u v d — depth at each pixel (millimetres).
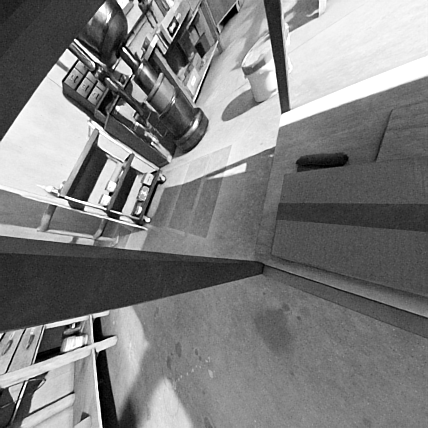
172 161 1798
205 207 995
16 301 51
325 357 378
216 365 578
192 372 642
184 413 598
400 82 312
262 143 819
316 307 428
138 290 94
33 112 1066
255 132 893
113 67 1441
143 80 997
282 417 391
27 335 1010
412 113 275
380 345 320
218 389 540
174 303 887
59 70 1143
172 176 1624
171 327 835
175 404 643
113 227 3033
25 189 1088
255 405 444
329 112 415
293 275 356
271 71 747
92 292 72
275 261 388
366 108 348
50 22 54
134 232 1909
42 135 1124
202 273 154
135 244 1728
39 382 1072
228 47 1833
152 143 1557
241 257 671
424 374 265
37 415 856
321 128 417
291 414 381
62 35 65
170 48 1741
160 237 1322
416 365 275
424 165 176
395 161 198
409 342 292
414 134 264
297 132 471
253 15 1622
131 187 1783
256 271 354
